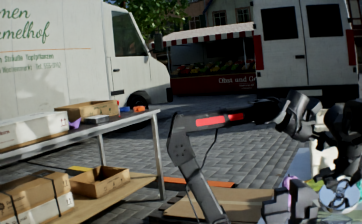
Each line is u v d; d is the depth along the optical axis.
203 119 0.809
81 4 4.690
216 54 14.118
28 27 3.808
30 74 3.871
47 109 4.128
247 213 1.873
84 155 4.407
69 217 1.866
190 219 1.922
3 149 1.364
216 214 0.841
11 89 3.595
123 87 5.749
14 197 1.574
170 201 2.244
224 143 4.431
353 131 0.562
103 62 5.168
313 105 0.862
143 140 5.121
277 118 0.813
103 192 2.236
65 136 1.702
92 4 4.911
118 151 4.508
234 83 11.695
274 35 5.709
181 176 3.213
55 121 1.681
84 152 4.591
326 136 0.714
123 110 2.571
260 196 2.107
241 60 12.302
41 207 1.747
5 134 1.375
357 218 0.912
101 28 5.119
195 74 12.417
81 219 1.839
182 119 0.787
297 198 0.879
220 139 4.700
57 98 4.295
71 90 4.537
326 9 5.202
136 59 6.110
